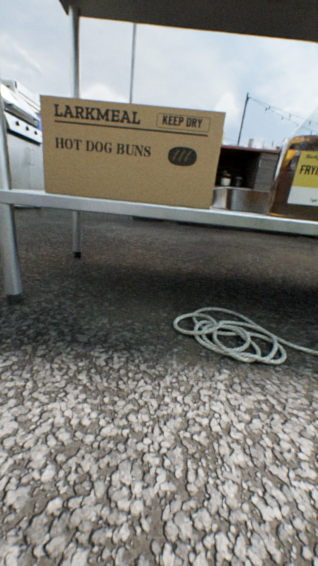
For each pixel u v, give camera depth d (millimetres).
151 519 238
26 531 221
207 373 447
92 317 602
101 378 409
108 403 362
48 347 474
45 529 224
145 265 1091
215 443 318
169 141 538
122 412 350
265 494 268
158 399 379
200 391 403
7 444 292
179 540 225
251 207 766
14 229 574
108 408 354
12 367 413
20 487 252
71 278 845
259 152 2598
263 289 936
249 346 547
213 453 305
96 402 362
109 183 577
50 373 408
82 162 565
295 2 700
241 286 944
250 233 2809
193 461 294
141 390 393
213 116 517
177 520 239
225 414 364
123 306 677
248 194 749
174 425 338
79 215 1042
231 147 2551
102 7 800
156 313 657
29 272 861
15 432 306
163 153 547
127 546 218
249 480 280
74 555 210
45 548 212
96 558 209
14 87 5275
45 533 221
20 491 249
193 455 301
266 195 750
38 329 529
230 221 535
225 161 3091
